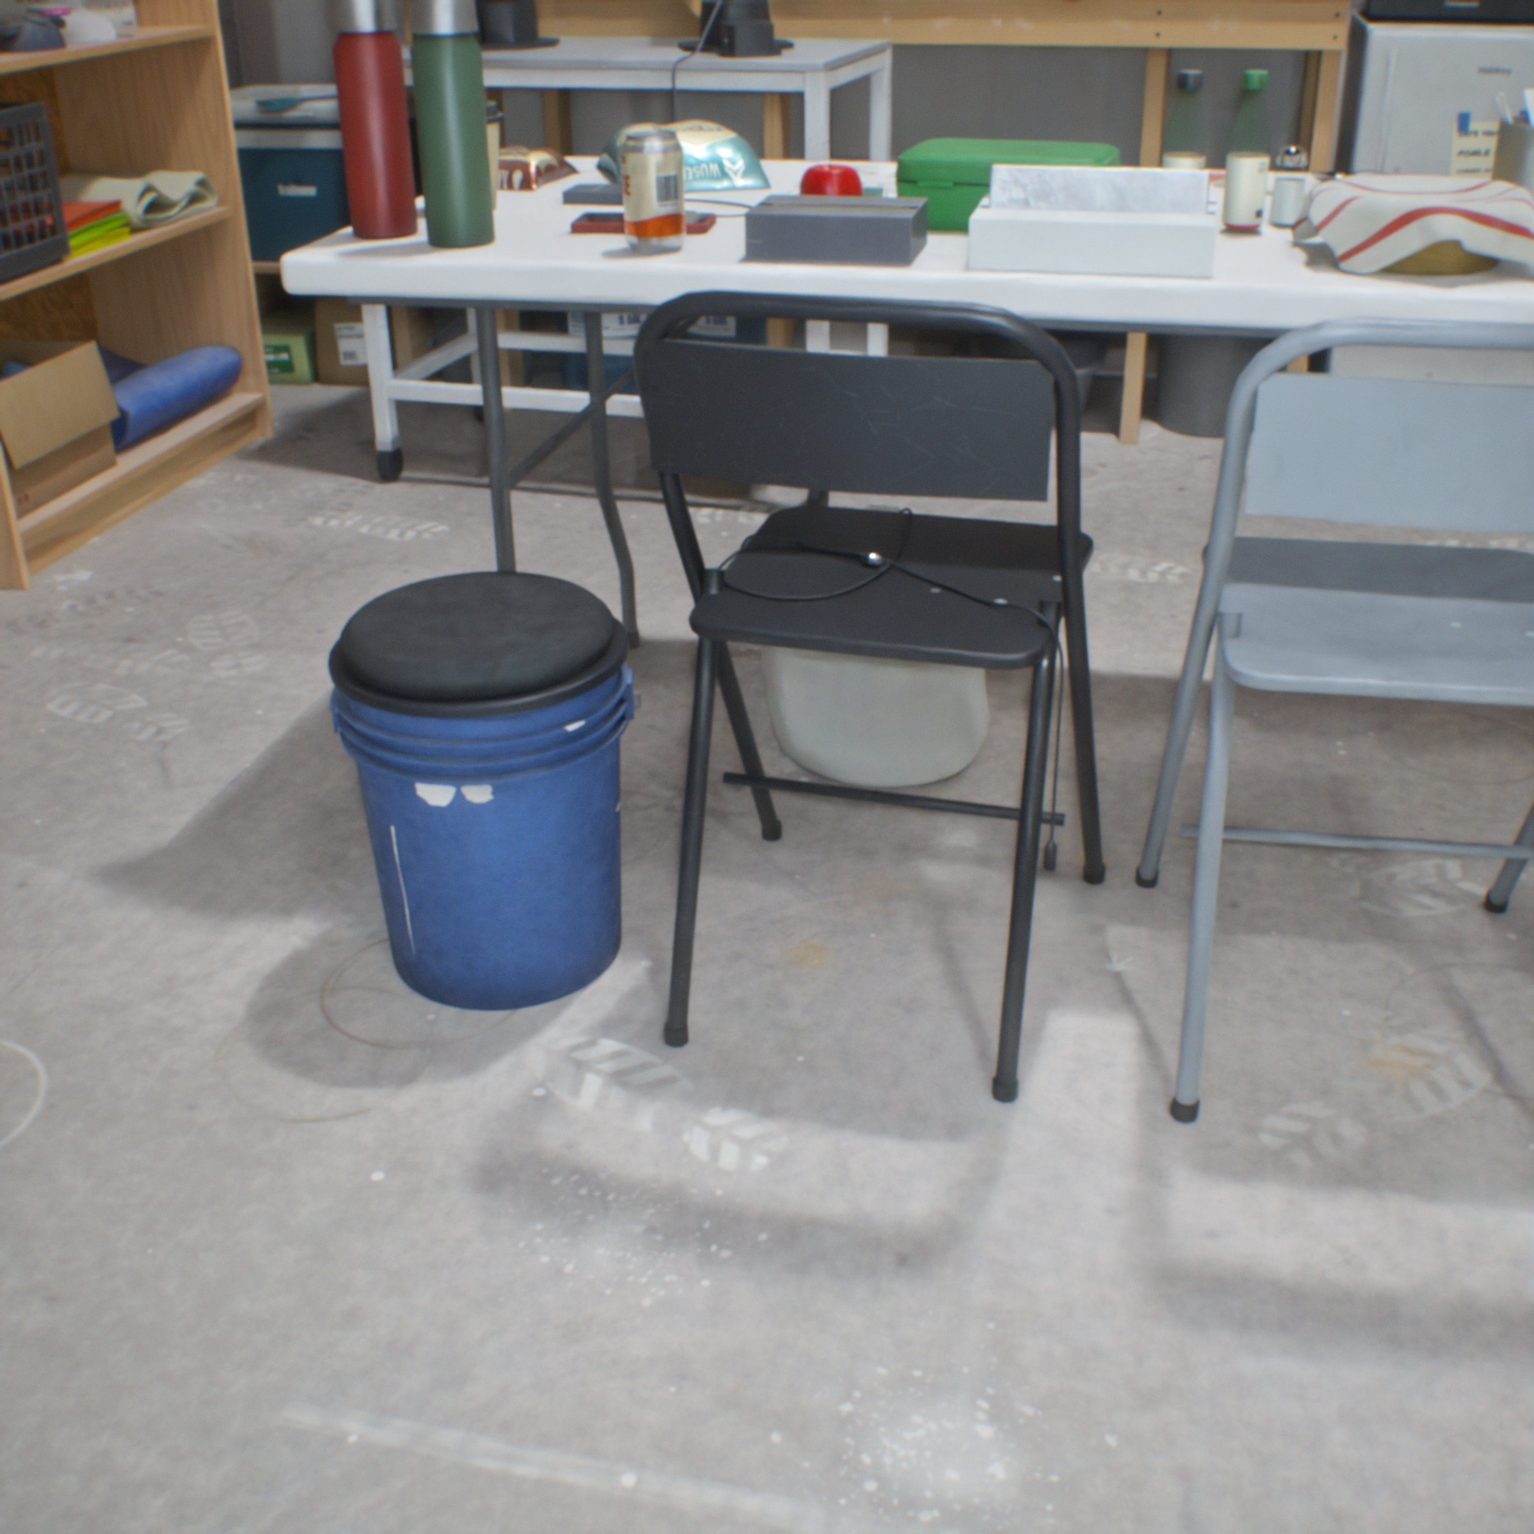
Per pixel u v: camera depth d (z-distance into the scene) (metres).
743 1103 1.776
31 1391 1.443
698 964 2.003
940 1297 1.530
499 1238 1.604
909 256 1.817
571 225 2.013
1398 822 2.272
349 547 3.260
